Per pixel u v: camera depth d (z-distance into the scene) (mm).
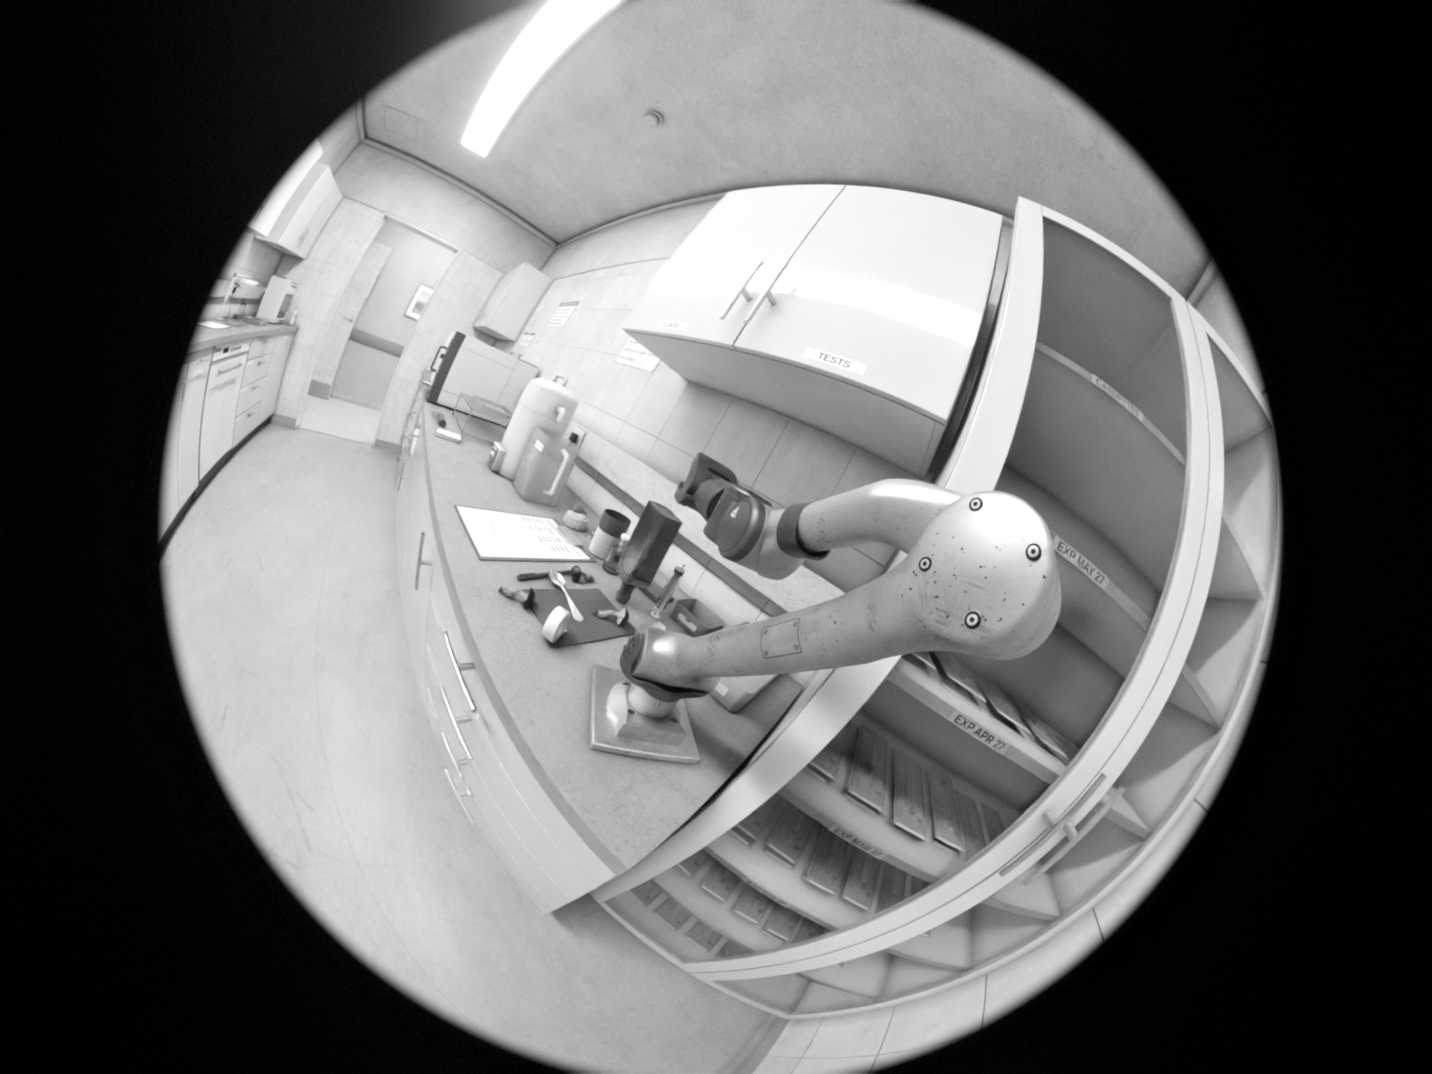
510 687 309
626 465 1022
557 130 652
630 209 1465
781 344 490
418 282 2006
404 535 953
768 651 211
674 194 1222
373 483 1498
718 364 683
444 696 396
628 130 702
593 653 465
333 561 809
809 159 702
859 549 695
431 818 411
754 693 505
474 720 389
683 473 960
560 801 224
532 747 254
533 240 1980
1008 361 228
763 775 311
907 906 170
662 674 334
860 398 466
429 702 614
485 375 1327
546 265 2207
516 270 1723
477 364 1256
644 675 333
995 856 143
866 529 193
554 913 363
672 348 718
